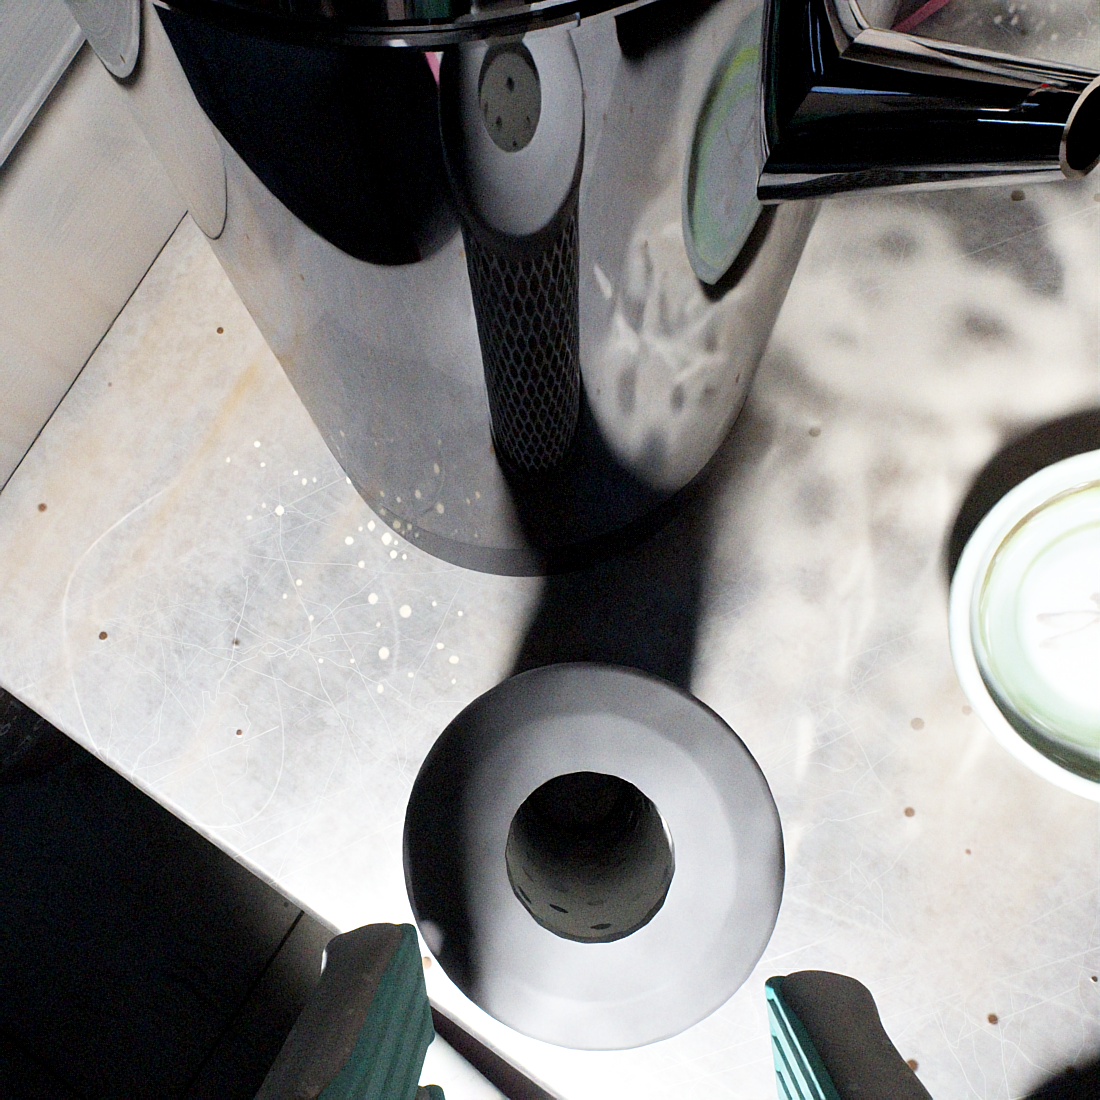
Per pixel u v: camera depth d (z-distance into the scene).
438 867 0.149
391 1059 0.110
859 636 0.262
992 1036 0.248
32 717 0.790
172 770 0.284
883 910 0.255
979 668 0.240
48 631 0.294
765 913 0.143
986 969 0.250
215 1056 1.091
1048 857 0.251
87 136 0.244
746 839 0.143
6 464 0.291
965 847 0.254
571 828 0.266
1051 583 0.249
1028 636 0.249
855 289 0.272
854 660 0.262
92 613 0.292
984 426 0.264
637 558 0.272
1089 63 0.270
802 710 0.262
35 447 0.300
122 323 0.301
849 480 0.267
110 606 0.292
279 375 0.292
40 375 0.281
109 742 0.287
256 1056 1.085
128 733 0.287
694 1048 0.257
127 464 0.296
